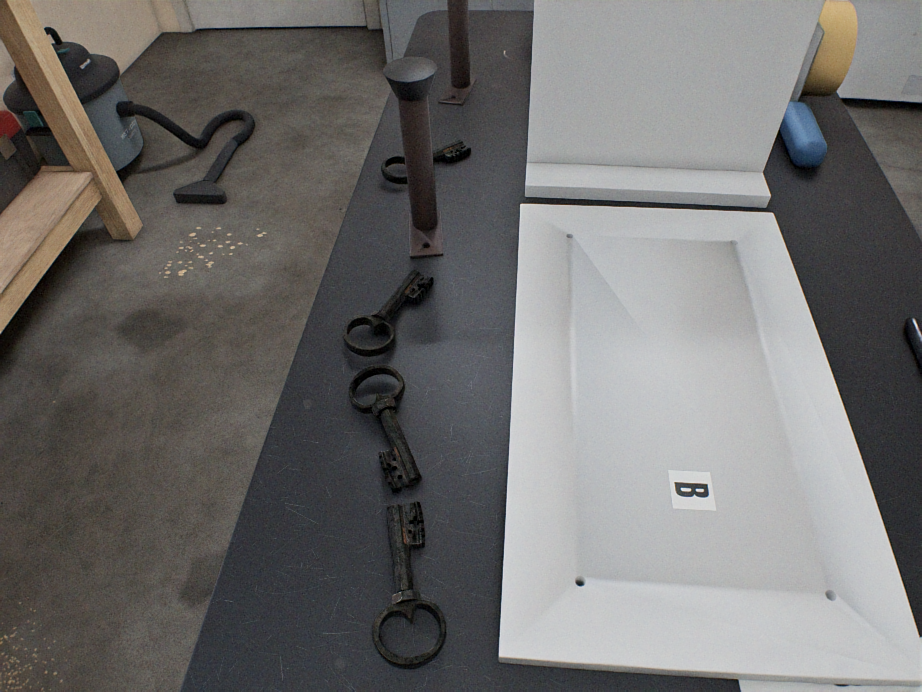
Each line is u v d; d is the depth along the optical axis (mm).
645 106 629
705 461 448
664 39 575
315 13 2681
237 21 2741
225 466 1323
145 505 1270
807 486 431
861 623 370
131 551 1206
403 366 538
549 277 577
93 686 1045
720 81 599
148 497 1282
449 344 551
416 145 570
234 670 385
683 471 443
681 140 653
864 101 2182
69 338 1584
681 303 550
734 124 631
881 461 459
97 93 1779
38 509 1271
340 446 489
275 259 1744
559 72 612
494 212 668
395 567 412
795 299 547
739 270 574
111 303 1660
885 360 520
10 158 1548
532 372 507
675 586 392
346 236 652
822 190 673
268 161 2064
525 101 816
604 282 570
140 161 2106
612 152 674
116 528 1238
